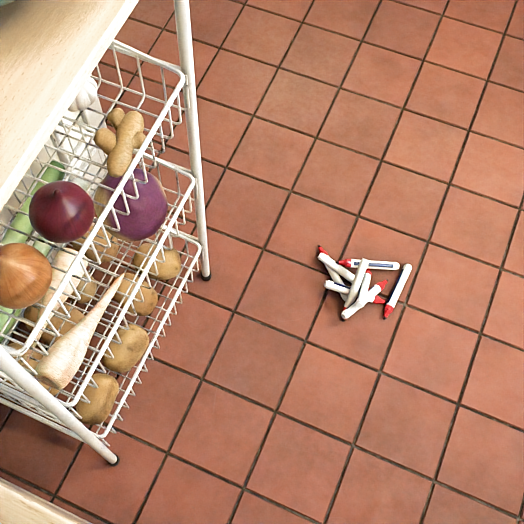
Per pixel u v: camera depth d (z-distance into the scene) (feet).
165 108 2.574
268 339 4.384
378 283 4.411
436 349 4.324
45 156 4.082
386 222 4.704
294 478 4.027
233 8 5.548
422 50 5.309
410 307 4.457
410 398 4.200
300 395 4.229
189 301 4.509
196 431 4.158
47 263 2.452
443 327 4.382
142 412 4.217
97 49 1.836
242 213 4.767
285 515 3.946
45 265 2.433
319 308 4.473
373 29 5.411
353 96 5.152
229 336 4.400
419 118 5.049
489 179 4.817
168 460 4.093
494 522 3.894
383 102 5.133
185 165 4.945
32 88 1.781
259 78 5.246
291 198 4.806
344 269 4.475
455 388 4.218
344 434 4.123
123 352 3.868
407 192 4.795
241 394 4.243
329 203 4.778
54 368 3.026
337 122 5.059
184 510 3.973
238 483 4.025
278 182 4.861
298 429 4.144
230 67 5.299
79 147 4.406
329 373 4.280
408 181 4.832
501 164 4.865
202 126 5.080
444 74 5.207
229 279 4.565
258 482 4.024
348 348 4.344
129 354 3.875
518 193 4.764
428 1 5.512
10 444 4.161
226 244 4.673
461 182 4.814
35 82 1.789
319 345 4.361
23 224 3.406
